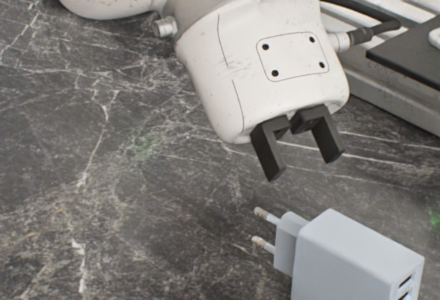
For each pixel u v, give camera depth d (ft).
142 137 2.133
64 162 2.050
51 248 1.831
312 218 1.927
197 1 1.680
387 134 2.172
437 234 1.900
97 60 2.391
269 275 1.791
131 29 2.522
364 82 2.256
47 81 2.305
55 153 2.075
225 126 1.679
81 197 1.957
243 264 1.812
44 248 1.831
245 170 2.048
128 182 2.002
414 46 2.174
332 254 1.614
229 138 1.698
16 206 1.928
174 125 2.174
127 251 1.831
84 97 2.255
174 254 1.829
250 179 2.023
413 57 2.135
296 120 1.729
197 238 1.868
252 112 1.657
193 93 2.283
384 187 2.016
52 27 2.517
